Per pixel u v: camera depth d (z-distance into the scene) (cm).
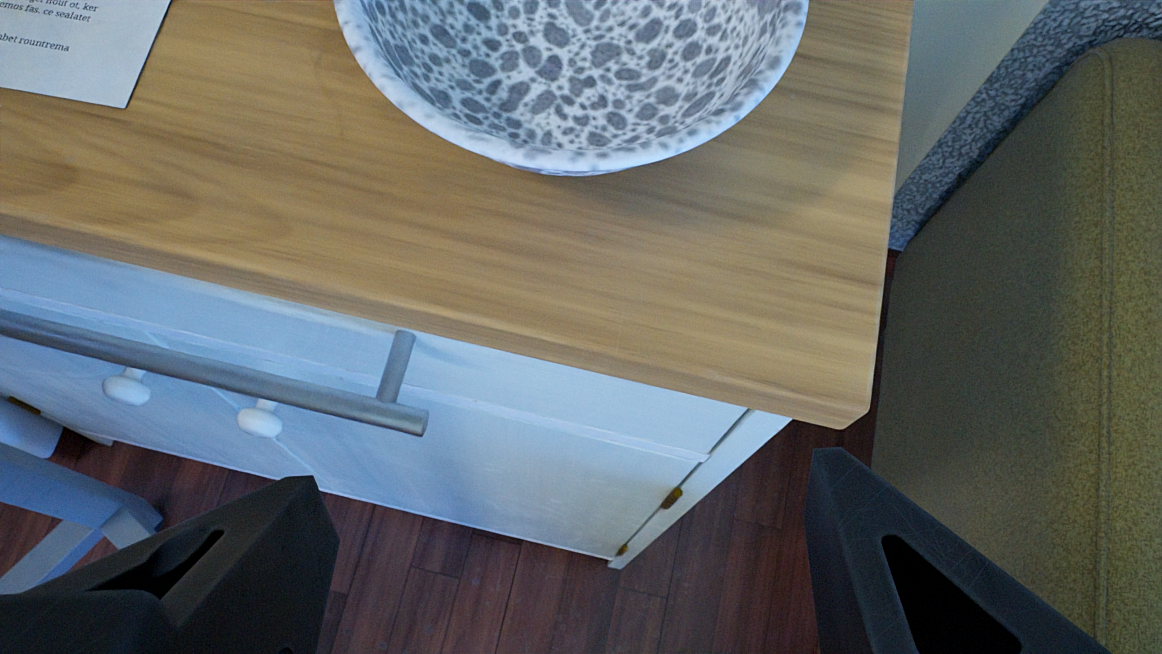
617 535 83.4
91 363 63.3
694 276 30.9
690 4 32.8
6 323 38.2
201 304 42.7
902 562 11.4
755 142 32.9
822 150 32.9
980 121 92.7
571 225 31.3
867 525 11.4
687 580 110.9
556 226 31.3
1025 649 9.9
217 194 31.0
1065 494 59.3
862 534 11.3
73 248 32.4
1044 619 10.1
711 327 30.2
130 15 33.3
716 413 40.2
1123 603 54.1
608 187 31.9
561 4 34.3
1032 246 71.2
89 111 31.9
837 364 30.0
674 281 30.8
